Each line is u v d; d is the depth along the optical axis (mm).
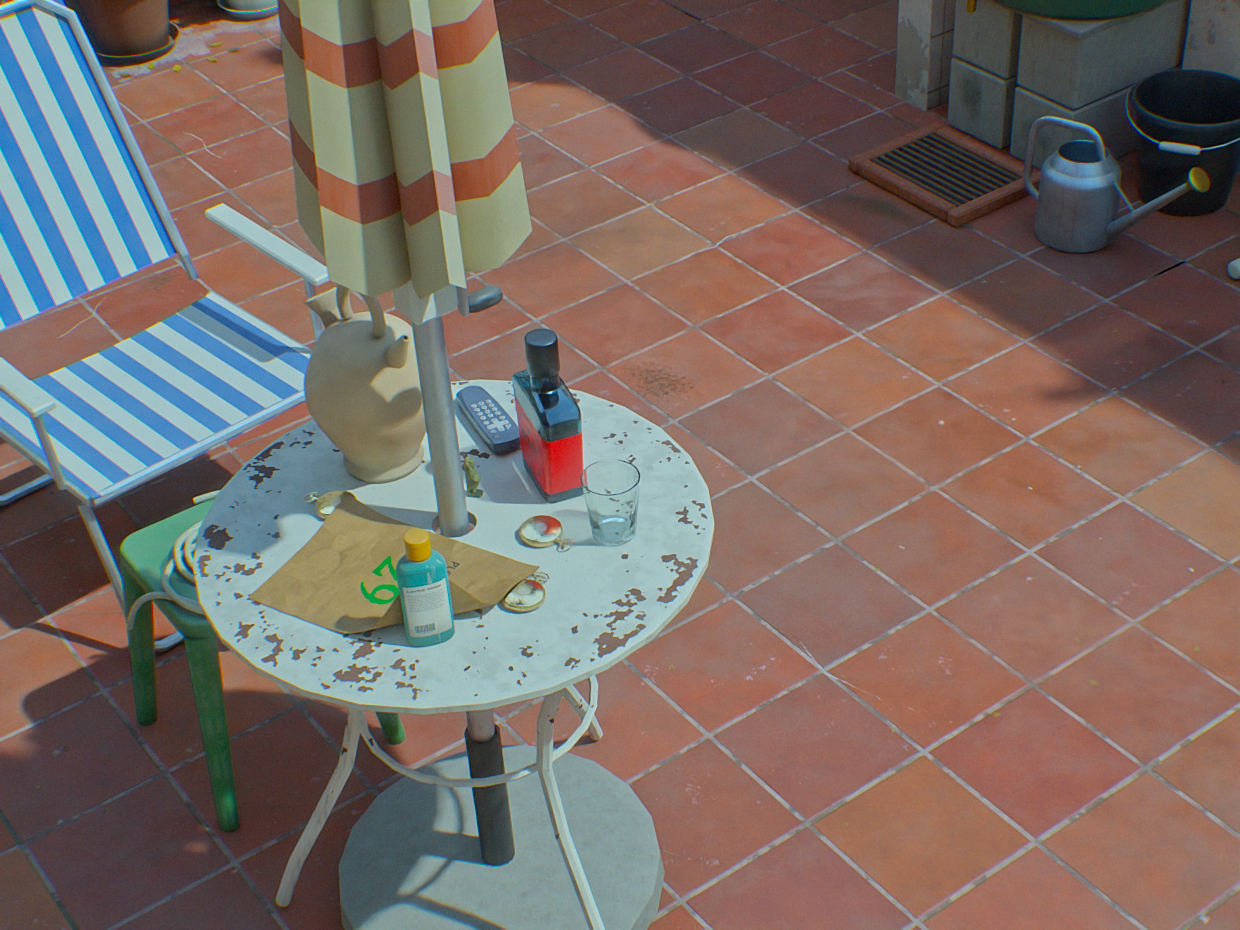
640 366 4048
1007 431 3805
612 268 4374
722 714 3205
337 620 2353
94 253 3640
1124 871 2897
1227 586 3405
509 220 2183
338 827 3042
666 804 3049
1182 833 2952
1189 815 2981
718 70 5174
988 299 4196
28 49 3583
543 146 4868
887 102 4976
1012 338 4069
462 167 2139
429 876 2861
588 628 2323
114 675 3351
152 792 3122
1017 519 3582
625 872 2850
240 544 2484
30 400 3136
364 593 2392
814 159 4747
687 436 3840
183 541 2986
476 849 2900
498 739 2729
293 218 4628
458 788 3002
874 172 4614
